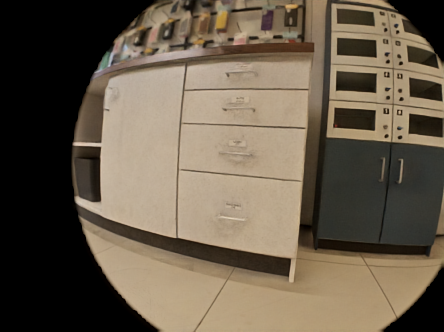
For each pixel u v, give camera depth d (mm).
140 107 707
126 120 723
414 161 792
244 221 612
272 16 1142
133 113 715
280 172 615
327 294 578
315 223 995
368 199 836
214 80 645
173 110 678
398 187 810
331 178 863
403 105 797
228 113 640
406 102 789
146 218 719
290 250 618
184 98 668
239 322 443
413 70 774
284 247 621
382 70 803
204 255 732
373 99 817
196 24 1298
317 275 689
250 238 641
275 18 1192
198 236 677
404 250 846
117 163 740
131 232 800
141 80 704
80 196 918
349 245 896
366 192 837
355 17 900
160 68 685
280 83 605
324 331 421
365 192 838
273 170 619
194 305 483
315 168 1183
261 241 634
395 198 814
